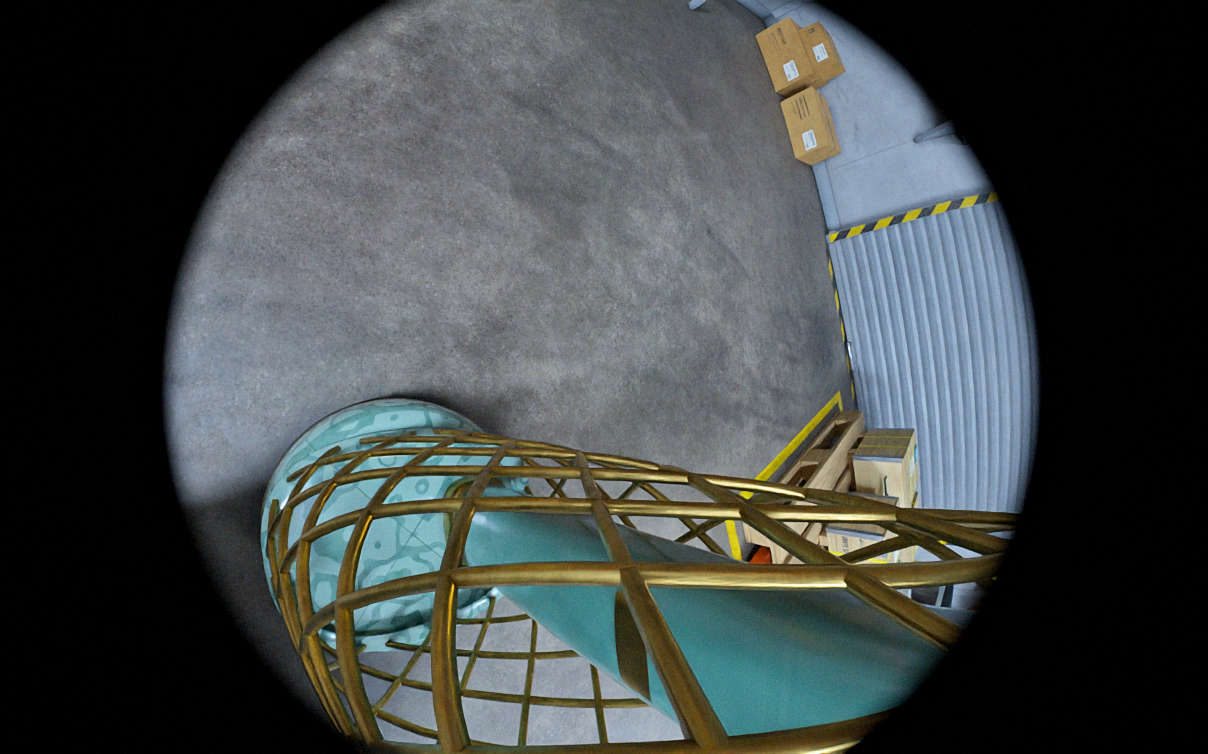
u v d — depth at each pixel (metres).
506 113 0.875
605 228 1.061
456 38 0.792
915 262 1.978
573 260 0.981
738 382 1.460
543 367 0.903
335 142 0.633
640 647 0.250
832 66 1.811
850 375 2.382
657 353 1.168
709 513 0.191
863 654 0.154
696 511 0.193
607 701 0.347
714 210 1.437
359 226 0.662
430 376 0.736
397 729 0.625
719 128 1.527
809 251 2.061
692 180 1.358
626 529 0.338
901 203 1.979
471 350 0.792
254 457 0.541
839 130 2.080
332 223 0.632
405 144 0.719
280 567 0.292
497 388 0.824
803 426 1.834
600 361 1.018
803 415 1.841
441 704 0.103
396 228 0.706
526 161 0.906
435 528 0.553
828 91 2.037
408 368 0.710
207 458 0.494
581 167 1.018
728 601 0.215
